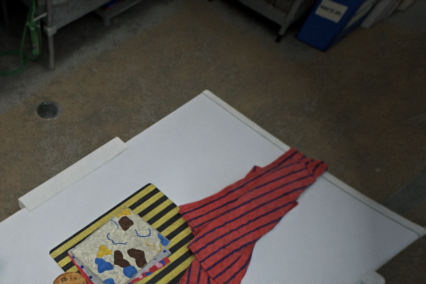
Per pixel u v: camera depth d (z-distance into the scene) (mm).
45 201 1206
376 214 1172
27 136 2525
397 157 2393
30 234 1155
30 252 1127
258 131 1327
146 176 1249
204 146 1301
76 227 1165
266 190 1178
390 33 2841
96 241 1131
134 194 1215
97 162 1271
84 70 2798
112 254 1111
